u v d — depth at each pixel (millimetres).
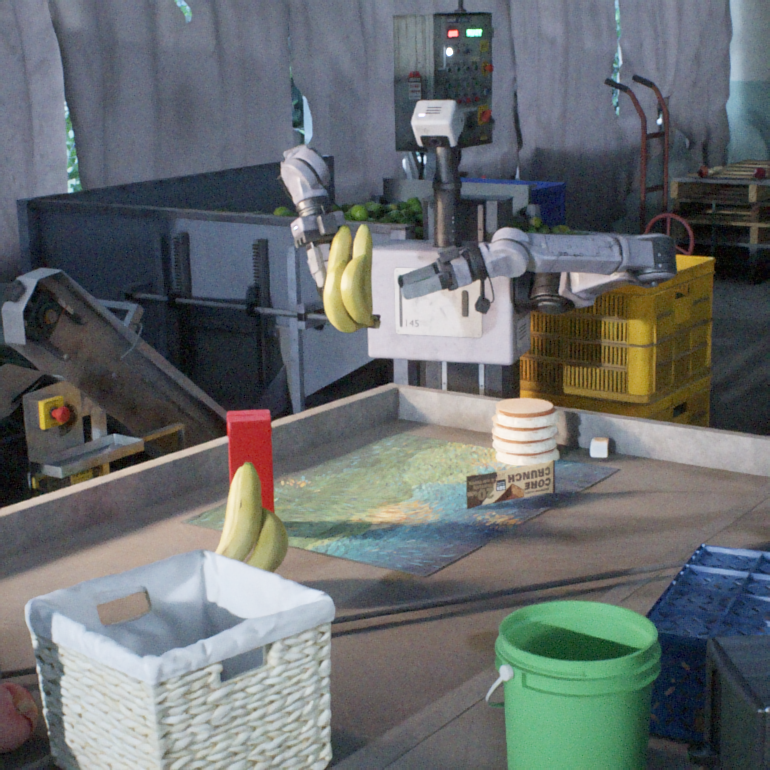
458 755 1816
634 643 1701
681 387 3816
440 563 2444
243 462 2563
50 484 4047
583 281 3183
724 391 6401
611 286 3167
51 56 5581
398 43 6834
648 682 1613
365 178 7265
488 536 2563
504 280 3273
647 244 3015
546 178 8764
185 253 4786
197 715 1646
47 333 3786
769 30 10317
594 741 1604
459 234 3358
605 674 1585
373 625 2207
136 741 1643
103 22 5741
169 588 1875
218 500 2795
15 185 5497
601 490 2797
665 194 8255
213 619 1900
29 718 1855
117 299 5037
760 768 1435
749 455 2865
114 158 5871
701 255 9171
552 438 2991
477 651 2109
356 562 2462
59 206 5052
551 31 8533
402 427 3255
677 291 3989
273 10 6508
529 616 1726
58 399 3718
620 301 3641
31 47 5508
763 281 8906
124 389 4075
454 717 1912
